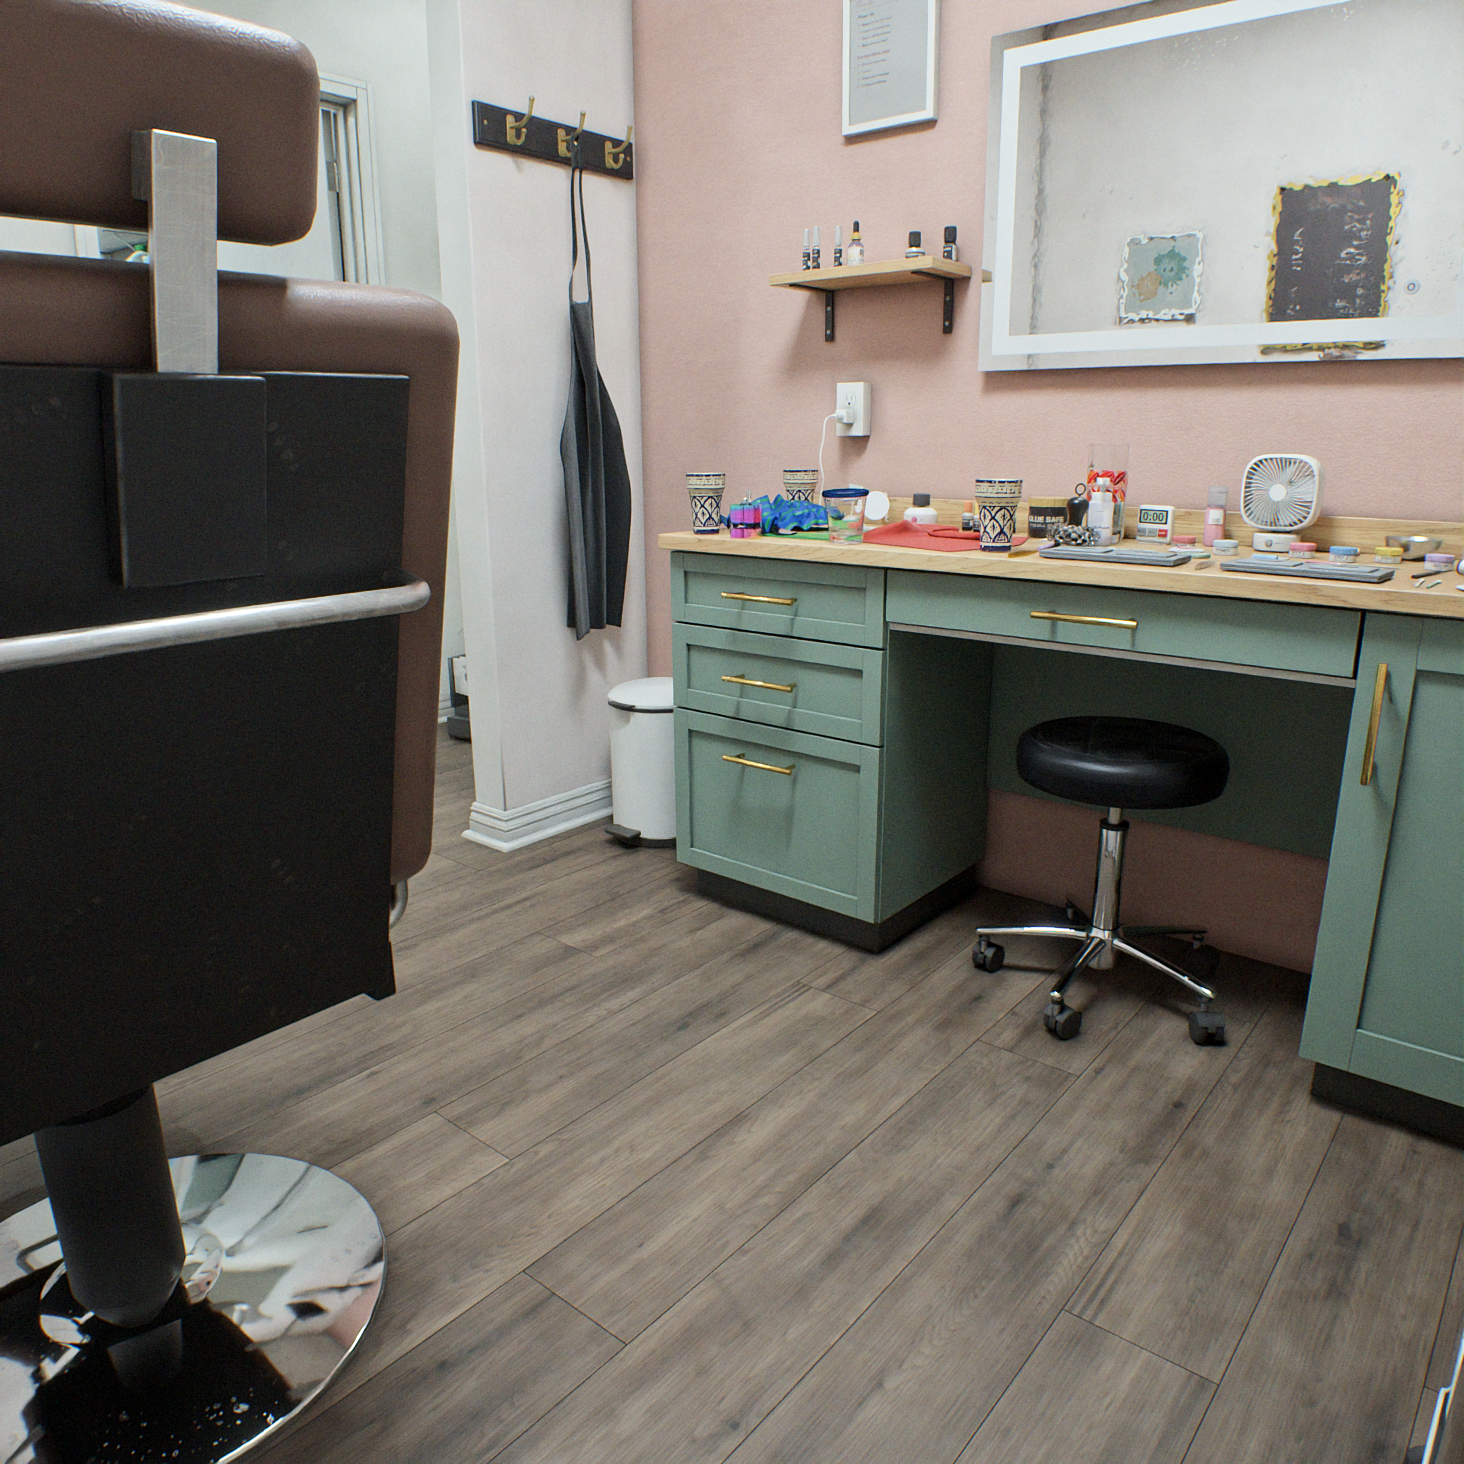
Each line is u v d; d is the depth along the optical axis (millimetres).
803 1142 1567
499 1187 1471
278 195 717
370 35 3294
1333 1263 1312
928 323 2266
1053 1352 1192
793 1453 1072
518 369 2506
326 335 775
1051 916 2228
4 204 608
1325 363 1815
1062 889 2343
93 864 771
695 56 2491
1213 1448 1067
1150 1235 1370
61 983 783
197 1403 1093
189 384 679
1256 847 2060
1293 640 1502
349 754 912
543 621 2693
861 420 2376
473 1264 1330
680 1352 1198
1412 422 1752
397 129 3422
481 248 2372
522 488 2574
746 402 2609
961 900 2391
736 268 2545
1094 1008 1931
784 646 2081
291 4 3089
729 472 2686
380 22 3311
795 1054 1795
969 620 1819
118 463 665
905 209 2244
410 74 3421
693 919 2304
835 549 1934
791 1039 1840
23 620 675
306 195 735
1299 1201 1425
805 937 2219
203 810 824
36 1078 794
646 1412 1121
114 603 716
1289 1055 1771
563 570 2716
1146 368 2006
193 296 669
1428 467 1751
